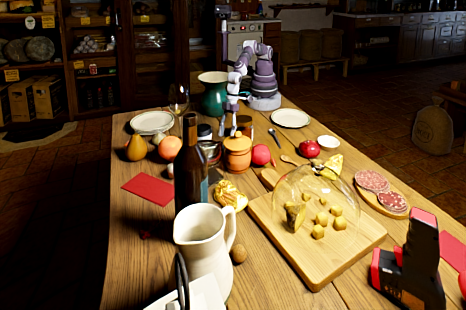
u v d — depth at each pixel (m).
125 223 0.702
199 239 0.546
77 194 1.827
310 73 4.323
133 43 2.744
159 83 3.566
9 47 2.484
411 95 3.554
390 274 0.545
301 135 1.123
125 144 1.034
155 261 0.608
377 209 0.748
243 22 3.269
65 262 1.417
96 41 3.133
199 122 1.211
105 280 0.577
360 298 0.551
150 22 2.968
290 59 3.834
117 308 0.536
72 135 2.523
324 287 0.563
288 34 3.776
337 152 1.017
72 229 1.577
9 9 2.785
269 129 1.146
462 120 2.560
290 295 0.548
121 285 0.566
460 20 5.039
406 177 2.040
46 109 2.619
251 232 0.686
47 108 2.617
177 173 0.609
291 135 1.121
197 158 0.615
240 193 0.775
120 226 0.693
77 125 2.699
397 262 0.552
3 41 2.539
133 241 0.653
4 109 2.509
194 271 0.456
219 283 0.470
